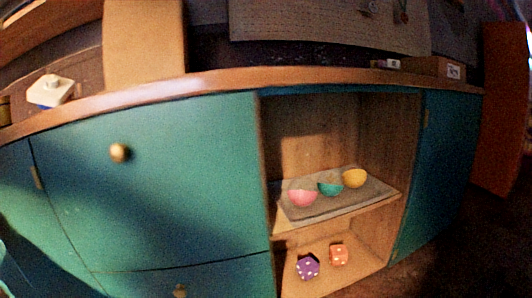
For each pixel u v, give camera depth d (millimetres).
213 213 384
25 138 202
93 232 307
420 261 784
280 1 560
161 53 344
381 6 667
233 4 522
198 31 536
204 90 301
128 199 320
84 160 270
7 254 195
